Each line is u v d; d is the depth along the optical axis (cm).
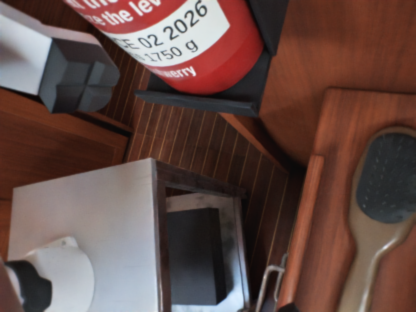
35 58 7.3
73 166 122.5
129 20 11.7
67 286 51.3
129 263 53.0
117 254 54.6
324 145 33.5
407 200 25.8
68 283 51.6
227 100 17.4
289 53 29.8
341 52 27.0
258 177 117.2
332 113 33.8
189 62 15.0
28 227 67.0
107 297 53.7
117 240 55.2
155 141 143.2
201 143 131.7
